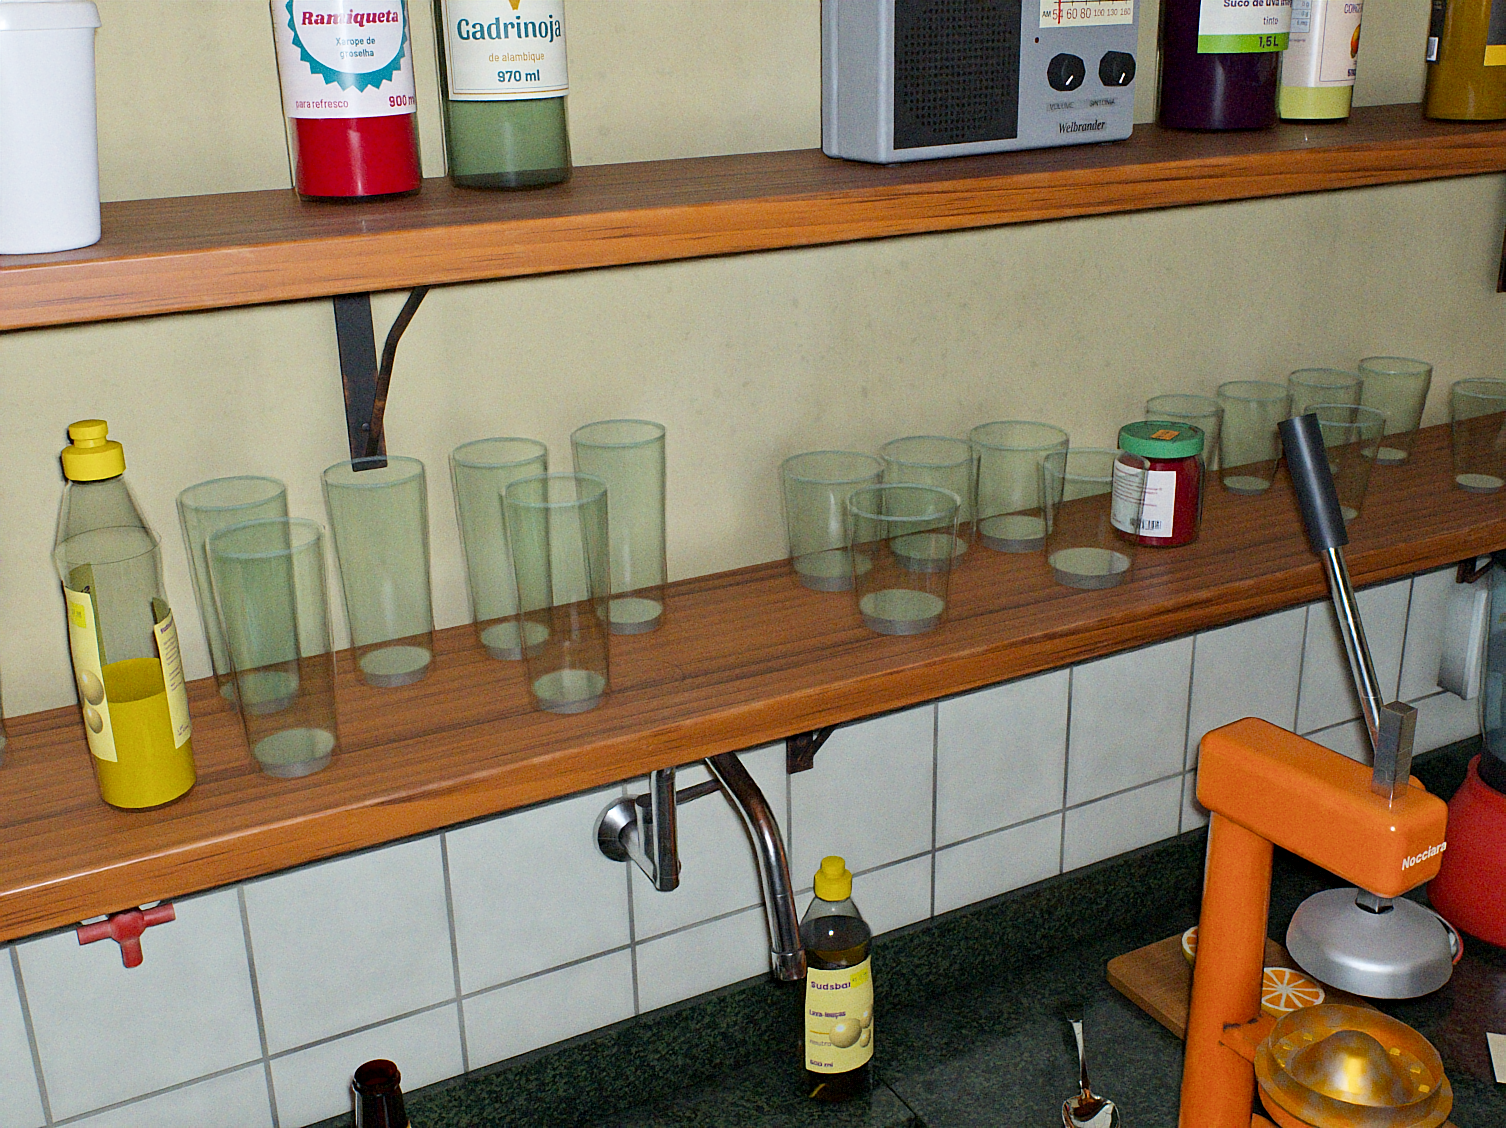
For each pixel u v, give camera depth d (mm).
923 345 1296
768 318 1220
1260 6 1188
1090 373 1388
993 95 1082
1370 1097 1058
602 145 1115
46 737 1006
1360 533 1316
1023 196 1012
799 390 1252
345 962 1200
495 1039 1286
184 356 1024
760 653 1107
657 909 1325
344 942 1194
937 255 1276
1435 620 1708
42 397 990
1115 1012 1469
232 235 826
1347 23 1252
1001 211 1007
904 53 1031
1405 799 1006
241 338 1037
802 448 1269
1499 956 1539
